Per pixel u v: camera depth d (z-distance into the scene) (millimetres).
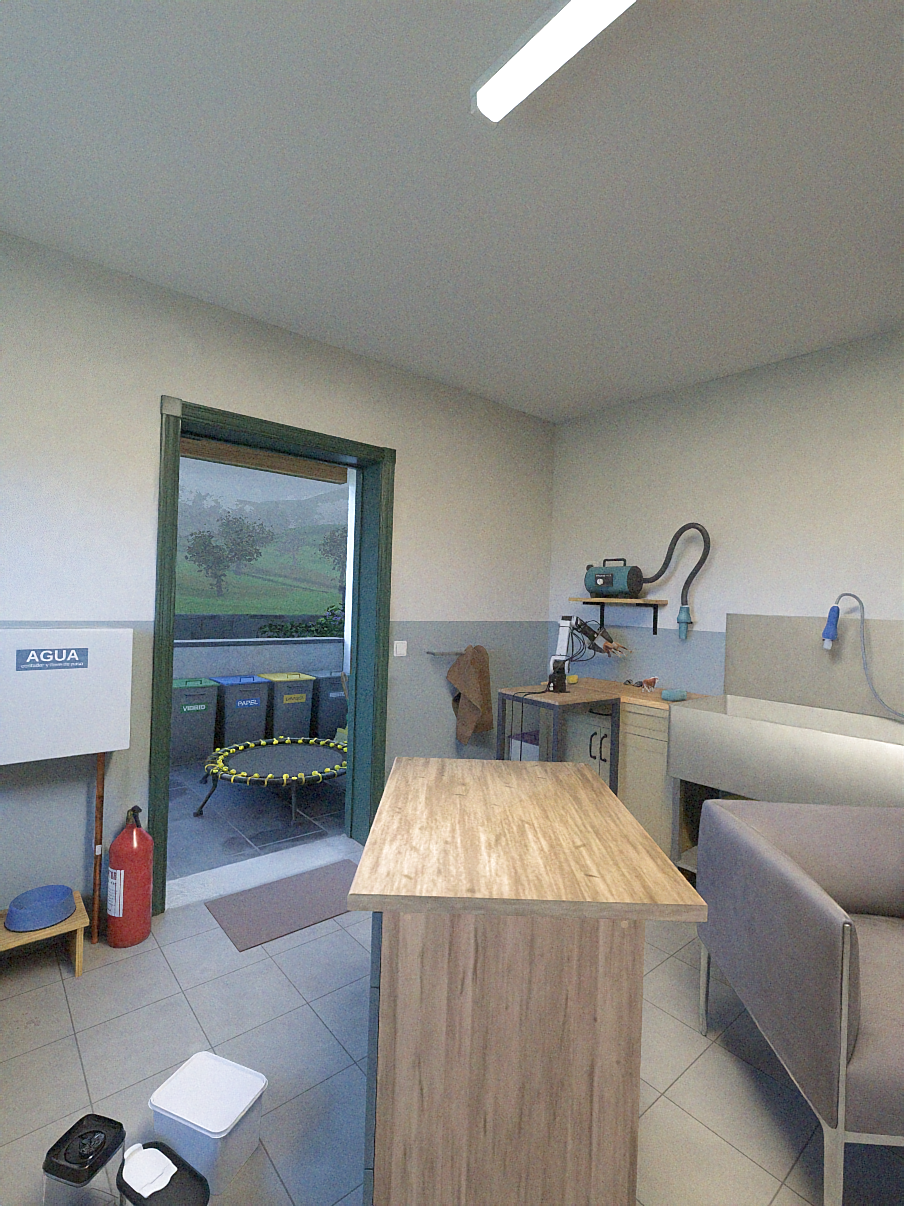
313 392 2734
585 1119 925
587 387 3227
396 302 2366
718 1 1151
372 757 2989
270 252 2047
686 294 2234
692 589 3116
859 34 1208
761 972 1387
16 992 1854
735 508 2951
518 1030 925
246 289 2302
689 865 2525
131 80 1373
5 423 1988
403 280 2200
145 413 2270
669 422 3243
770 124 1439
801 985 1226
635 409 3412
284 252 2045
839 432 2604
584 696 2725
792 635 2721
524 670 3738
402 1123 926
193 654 4781
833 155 1530
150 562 2293
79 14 1219
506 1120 925
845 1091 1118
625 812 1325
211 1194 1252
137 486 2257
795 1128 1458
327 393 2781
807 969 1208
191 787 3842
